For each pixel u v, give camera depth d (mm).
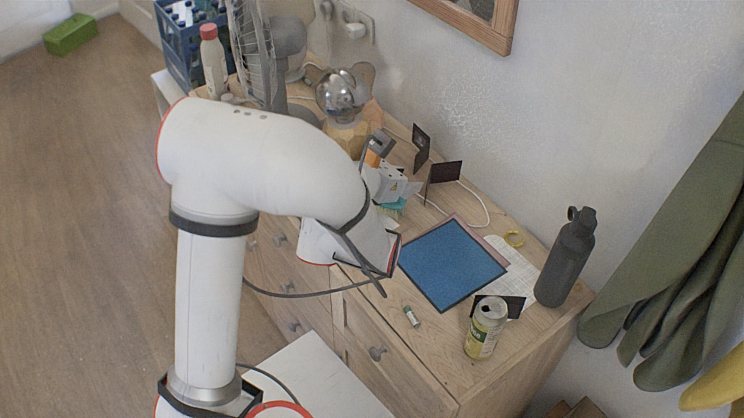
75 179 2570
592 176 986
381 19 1352
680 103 745
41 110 3023
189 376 722
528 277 1117
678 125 766
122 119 2913
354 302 1099
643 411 1090
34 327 1952
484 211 1250
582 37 862
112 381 1816
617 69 829
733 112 574
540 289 1047
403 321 1049
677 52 709
